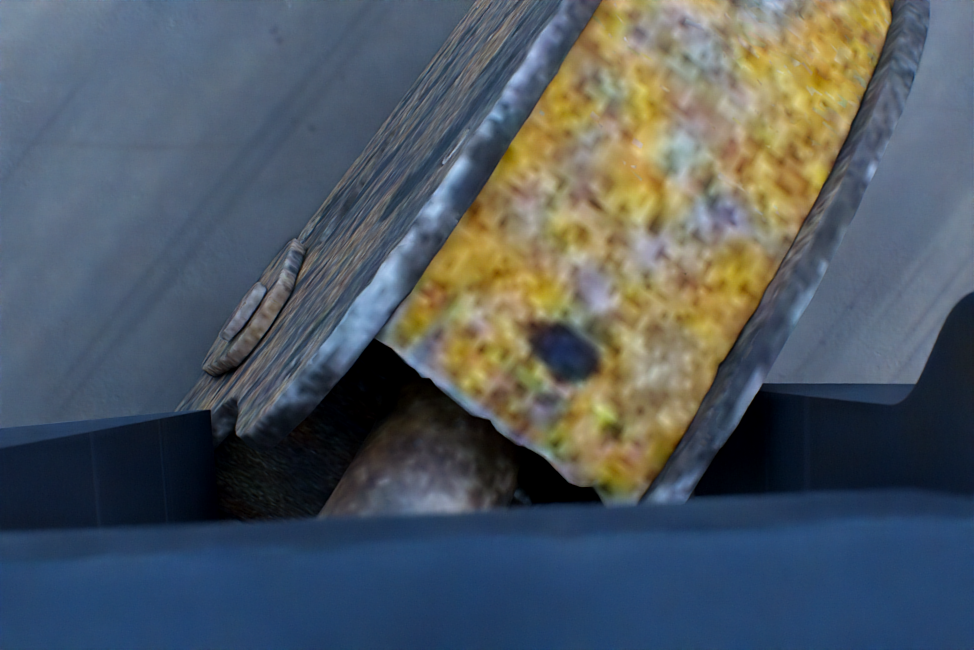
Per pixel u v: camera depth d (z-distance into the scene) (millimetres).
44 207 207
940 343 101
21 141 206
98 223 208
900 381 224
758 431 141
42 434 127
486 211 131
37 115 206
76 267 208
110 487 133
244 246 211
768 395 137
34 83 206
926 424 104
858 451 116
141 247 209
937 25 220
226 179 210
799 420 129
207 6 208
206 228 210
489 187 132
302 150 211
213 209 210
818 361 222
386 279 128
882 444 112
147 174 209
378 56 211
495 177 132
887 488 111
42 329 209
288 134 210
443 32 212
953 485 100
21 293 208
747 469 145
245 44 209
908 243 222
